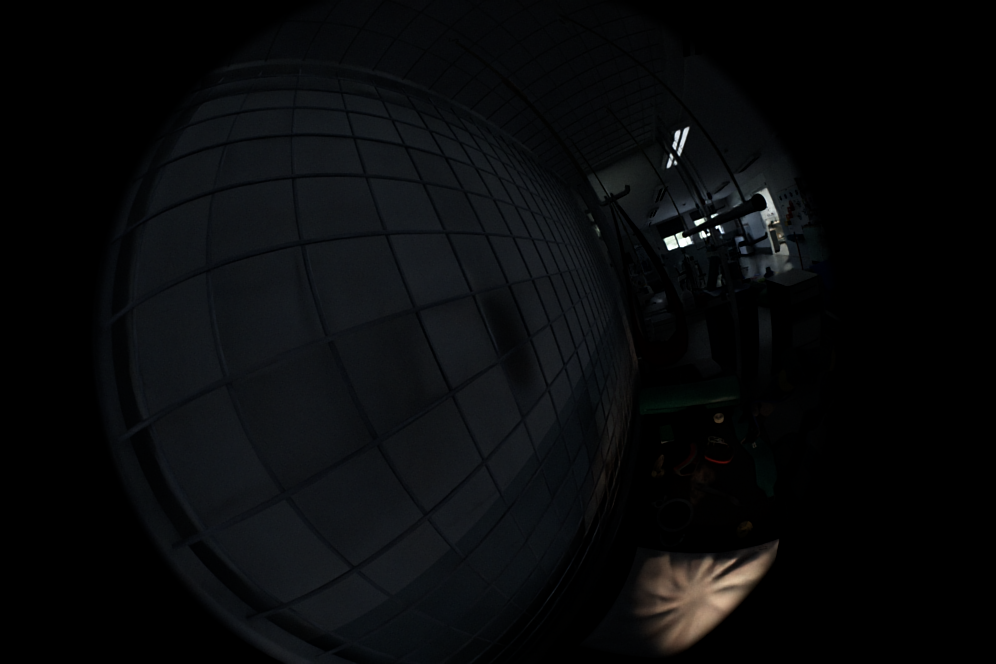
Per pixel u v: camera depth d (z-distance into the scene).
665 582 0.152
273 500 0.097
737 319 0.749
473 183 0.512
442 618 0.178
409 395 0.276
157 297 0.068
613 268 2.292
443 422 0.299
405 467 0.245
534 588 0.327
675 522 0.322
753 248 2.899
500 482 0.342
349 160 0.272
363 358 0.246
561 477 0.480
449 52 0.367
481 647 0.171
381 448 0.176
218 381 0.092
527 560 0.337
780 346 0.485
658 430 0.764
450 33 0.260
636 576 0.231
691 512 0.266
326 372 0.213
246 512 0.076
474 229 0.455
